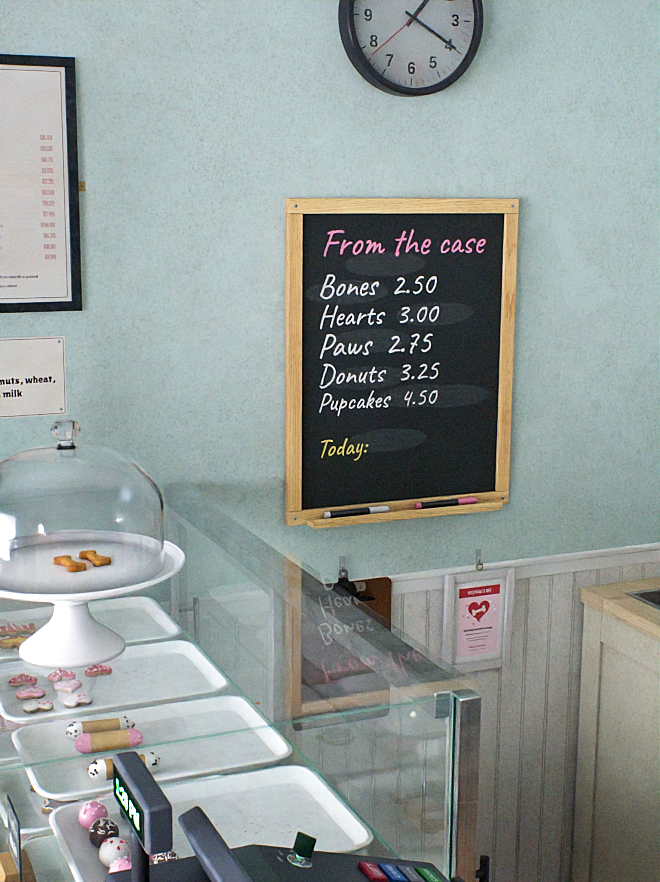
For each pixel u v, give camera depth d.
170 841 1.198
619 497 3.022
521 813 3.076
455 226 2.706
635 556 3.065
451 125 2.683
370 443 2.719
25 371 2.429
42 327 2.430
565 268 2.853
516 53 2.712
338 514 2.692
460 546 2.876
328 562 2.754
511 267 2.766
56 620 1.587
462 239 2.718
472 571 2.880
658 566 3.103
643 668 2.839
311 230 2.582
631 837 2.924
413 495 2.782
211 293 2.546
